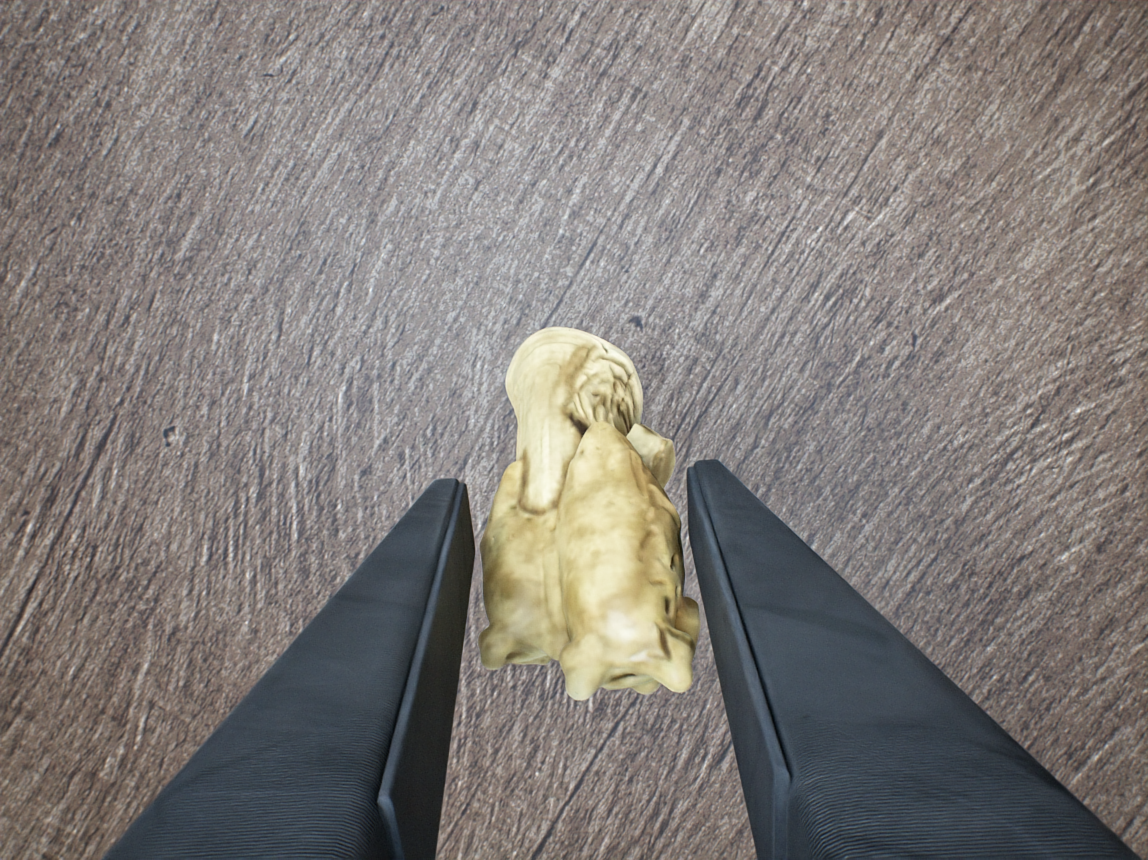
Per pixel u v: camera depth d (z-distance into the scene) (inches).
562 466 5.93
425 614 4.43
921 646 16.73
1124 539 16.37
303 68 16.08
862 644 3.88
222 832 3.18
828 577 4.38
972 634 16.66
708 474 5.56
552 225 16.19
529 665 17.06
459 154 16.13
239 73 16.14
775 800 3.35
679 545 5.69
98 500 17.06
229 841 3.14
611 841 17.36
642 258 16.19
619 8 15.76
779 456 16.46
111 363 16.78
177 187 16.39
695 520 5.42
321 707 3.77
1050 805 3.01
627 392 6.86
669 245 16.15
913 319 16.12
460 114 16.06
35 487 17.08
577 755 17.21
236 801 3.31
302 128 16.19
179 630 17.26
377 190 16.25
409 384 16.60
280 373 16.67
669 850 17.33
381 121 16.12
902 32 15.62
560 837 17.39
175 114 16.26
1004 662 16.70
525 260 16.28
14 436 16.99
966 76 15.65
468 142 16.10
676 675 4.96
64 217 16.53
